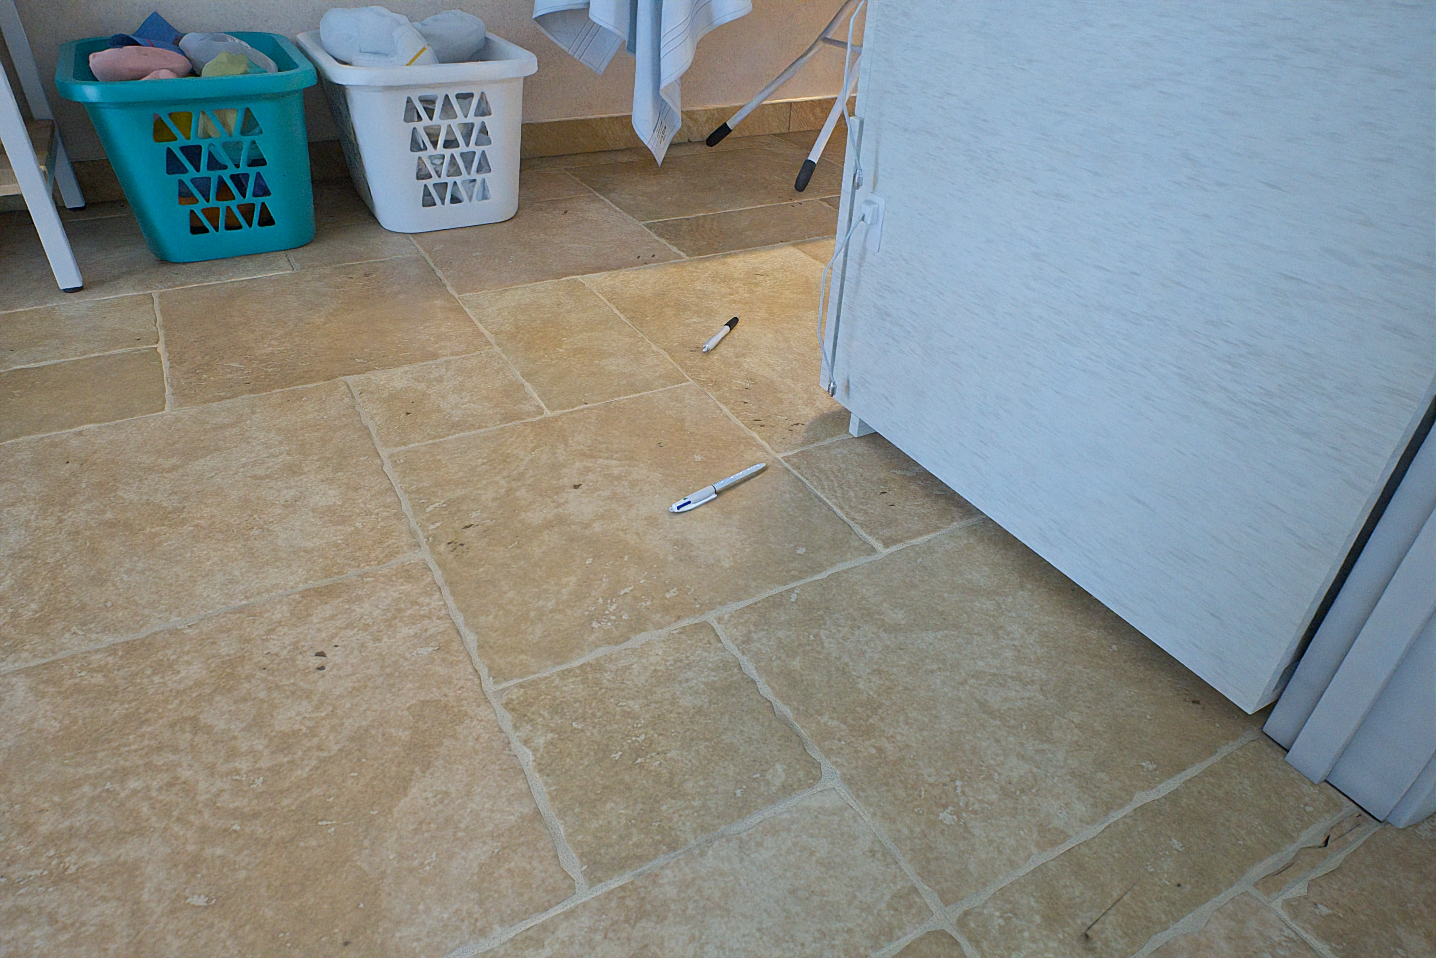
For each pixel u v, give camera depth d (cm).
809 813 67.5
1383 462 59.5
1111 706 77.3
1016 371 85.9
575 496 99.8
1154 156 68.2
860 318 105.1
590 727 73.4
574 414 114.6
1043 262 79.8
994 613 86.5
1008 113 79.1
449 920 59.7
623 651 80.5
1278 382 64.2
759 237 172.0
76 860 62.2
